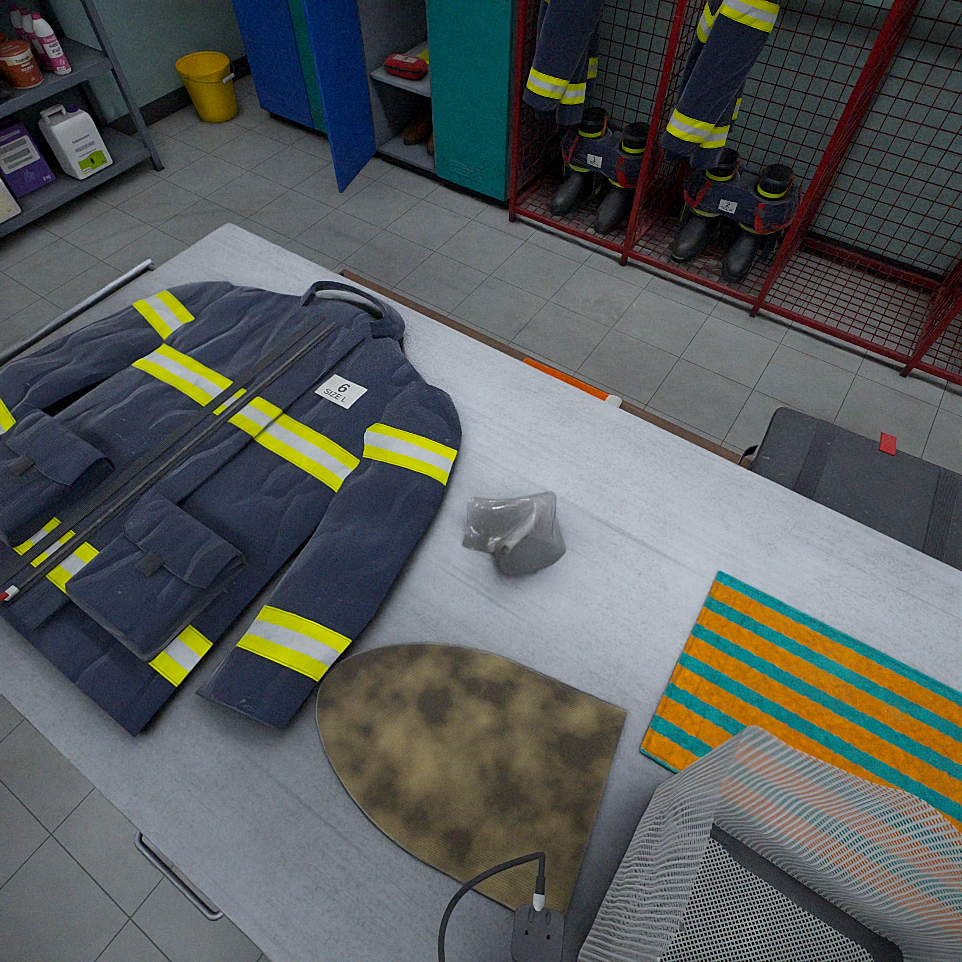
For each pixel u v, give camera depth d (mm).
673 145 2263
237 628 912
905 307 2620
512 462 1081
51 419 1040
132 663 854
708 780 549
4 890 1468
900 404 2316
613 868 743
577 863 739
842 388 2362
